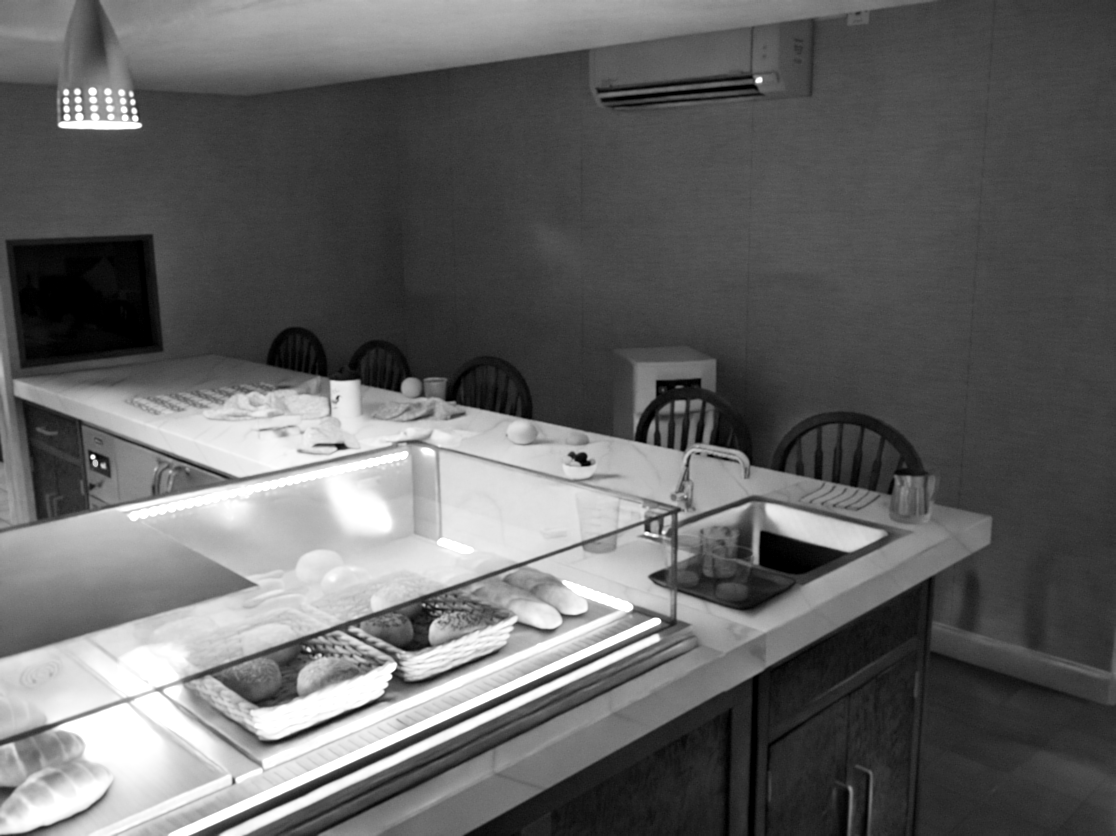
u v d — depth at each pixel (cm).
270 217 523.4
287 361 521.0
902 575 219.9
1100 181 326.6
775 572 213.6
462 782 139.8
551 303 506.2
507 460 305.0
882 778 234.0
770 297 418.2
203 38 316.4
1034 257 344.1
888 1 267.1
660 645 174.4
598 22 295.2
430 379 379.9
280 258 530.5
